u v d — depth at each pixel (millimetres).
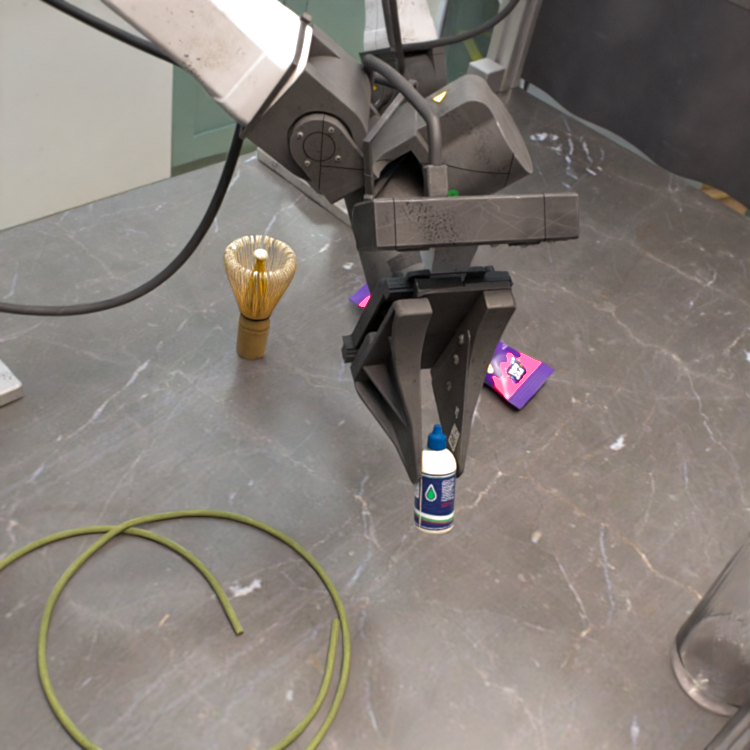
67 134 2026
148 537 679
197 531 694
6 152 1945
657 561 746
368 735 600
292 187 1059
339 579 684
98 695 590
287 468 753
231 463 747
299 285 930
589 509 775
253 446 764
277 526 709
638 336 961
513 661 658
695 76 1163
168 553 676
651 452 837
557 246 1060
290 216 1016
